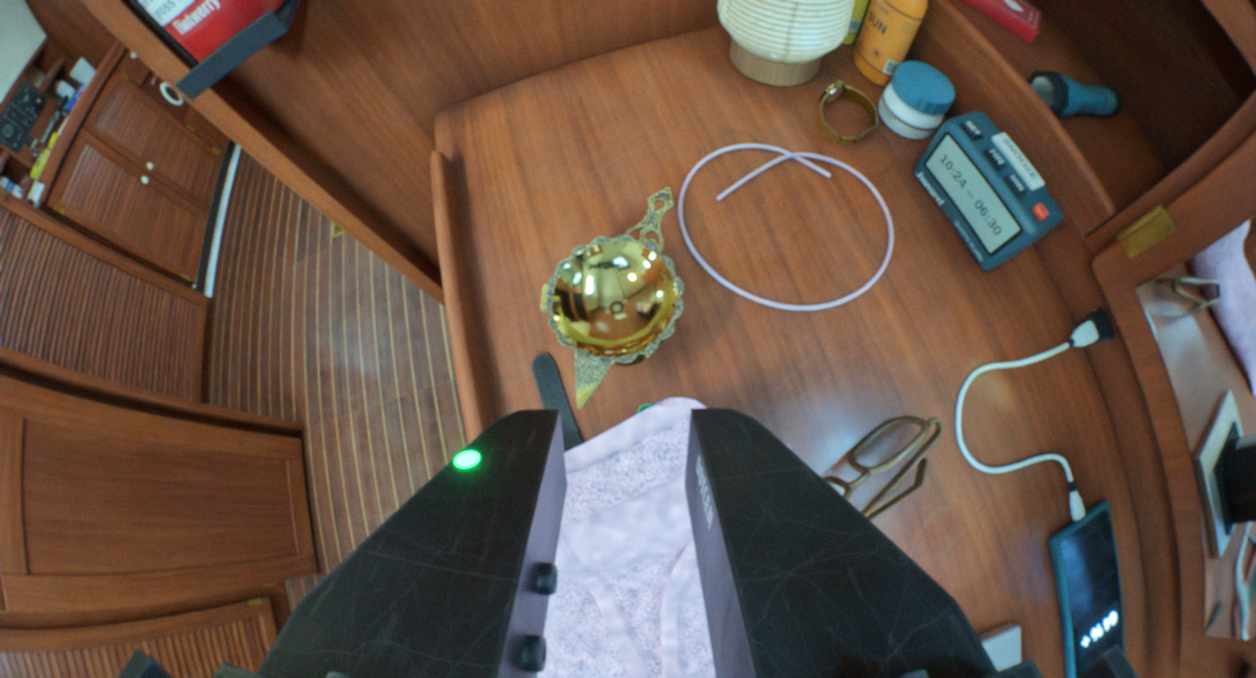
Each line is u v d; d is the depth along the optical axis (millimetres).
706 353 285
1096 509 201
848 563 56
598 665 206
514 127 368
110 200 945
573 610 211
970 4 296
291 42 261
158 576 555
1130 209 170
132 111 1021
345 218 443
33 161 705
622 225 321
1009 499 226
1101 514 198
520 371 298
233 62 184
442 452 1110
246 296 1392
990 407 246
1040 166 241
